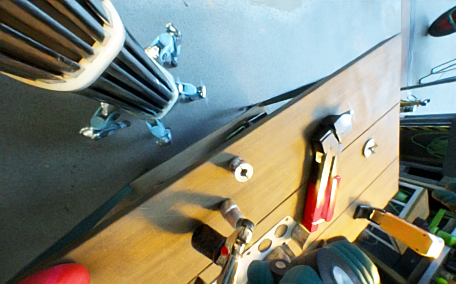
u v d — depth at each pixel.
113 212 0.829
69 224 0.758
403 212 0.958
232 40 0.874
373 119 0.310
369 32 1.349
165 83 0.481
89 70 0.231
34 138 0.635
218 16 0.814
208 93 0.889
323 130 0.234
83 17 0.186
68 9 0.169
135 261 0.170
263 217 0.241
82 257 0.146
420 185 1.542
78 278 0.124
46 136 0.648
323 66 1.216
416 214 0.992
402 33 1.559
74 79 0.226
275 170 0.227
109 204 0.483
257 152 0.205
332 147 0.230
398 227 0.336
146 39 0.710
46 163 0.669
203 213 0.192
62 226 0.748
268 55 0.992
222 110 0.950
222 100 0.934
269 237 0.257
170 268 0.191
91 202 0.775
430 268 1.032
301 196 0.270
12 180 0.637
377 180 0.389
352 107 0.270
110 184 0.791
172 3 0.719
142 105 0.427
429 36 1.817
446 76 2.329
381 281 1.368
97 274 0.156
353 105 0.270
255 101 1.033
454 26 1.580
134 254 0.167
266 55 0.986
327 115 0.247
